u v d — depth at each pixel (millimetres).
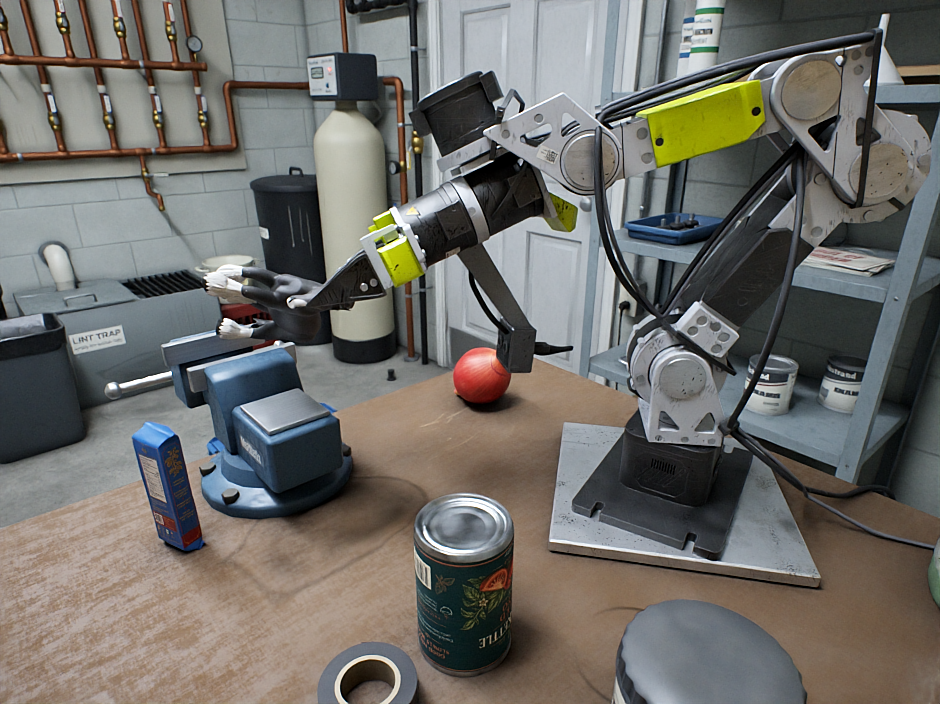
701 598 465
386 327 3099
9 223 2664
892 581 482
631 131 438
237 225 3314
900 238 1464
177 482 488
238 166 3208
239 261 3282
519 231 2429
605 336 2211
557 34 2053
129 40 2737
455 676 402
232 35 3021
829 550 515
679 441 521
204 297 2850
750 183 1696
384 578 486
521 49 2183
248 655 419
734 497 547
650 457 539
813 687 395
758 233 463
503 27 2226
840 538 529
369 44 2855
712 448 517
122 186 2903
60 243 2802
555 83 2111
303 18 3219
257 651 422
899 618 447
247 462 575
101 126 2763
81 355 2584
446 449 667
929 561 503
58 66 2601
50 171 2690
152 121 2889
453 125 457
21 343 2141
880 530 539
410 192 2916
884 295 1174
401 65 2717
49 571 496
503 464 639
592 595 468
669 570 493
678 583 480
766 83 415
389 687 395
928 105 1360
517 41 2187
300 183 2993
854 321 1588
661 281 1985
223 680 401
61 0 2413
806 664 411
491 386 726
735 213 461
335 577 487
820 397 1550
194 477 619
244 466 572
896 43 1375
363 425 718
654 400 509
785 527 522
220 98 3053
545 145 441
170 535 510
